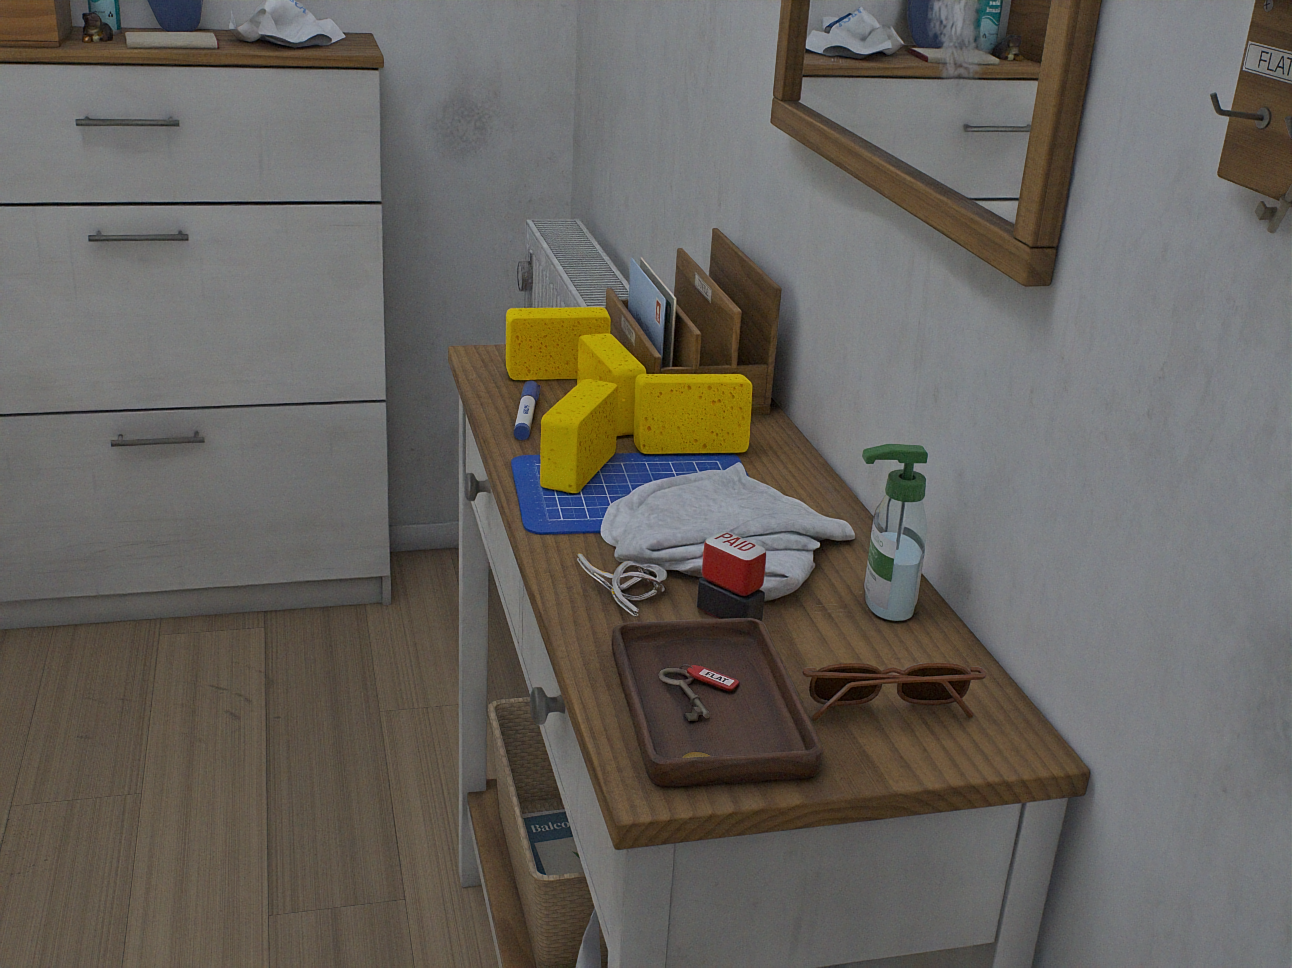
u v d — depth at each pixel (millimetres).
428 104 2671
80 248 2387
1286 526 836
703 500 1347
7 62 2255
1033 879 1098
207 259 2444
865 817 1014
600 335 1618
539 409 1620
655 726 1058
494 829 1961
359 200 2464
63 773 2292
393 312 2821
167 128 2341
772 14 1640
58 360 2456
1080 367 1044
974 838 1071
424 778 2332
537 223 2557
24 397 2468
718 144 1864
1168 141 927
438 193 2744
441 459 2977
